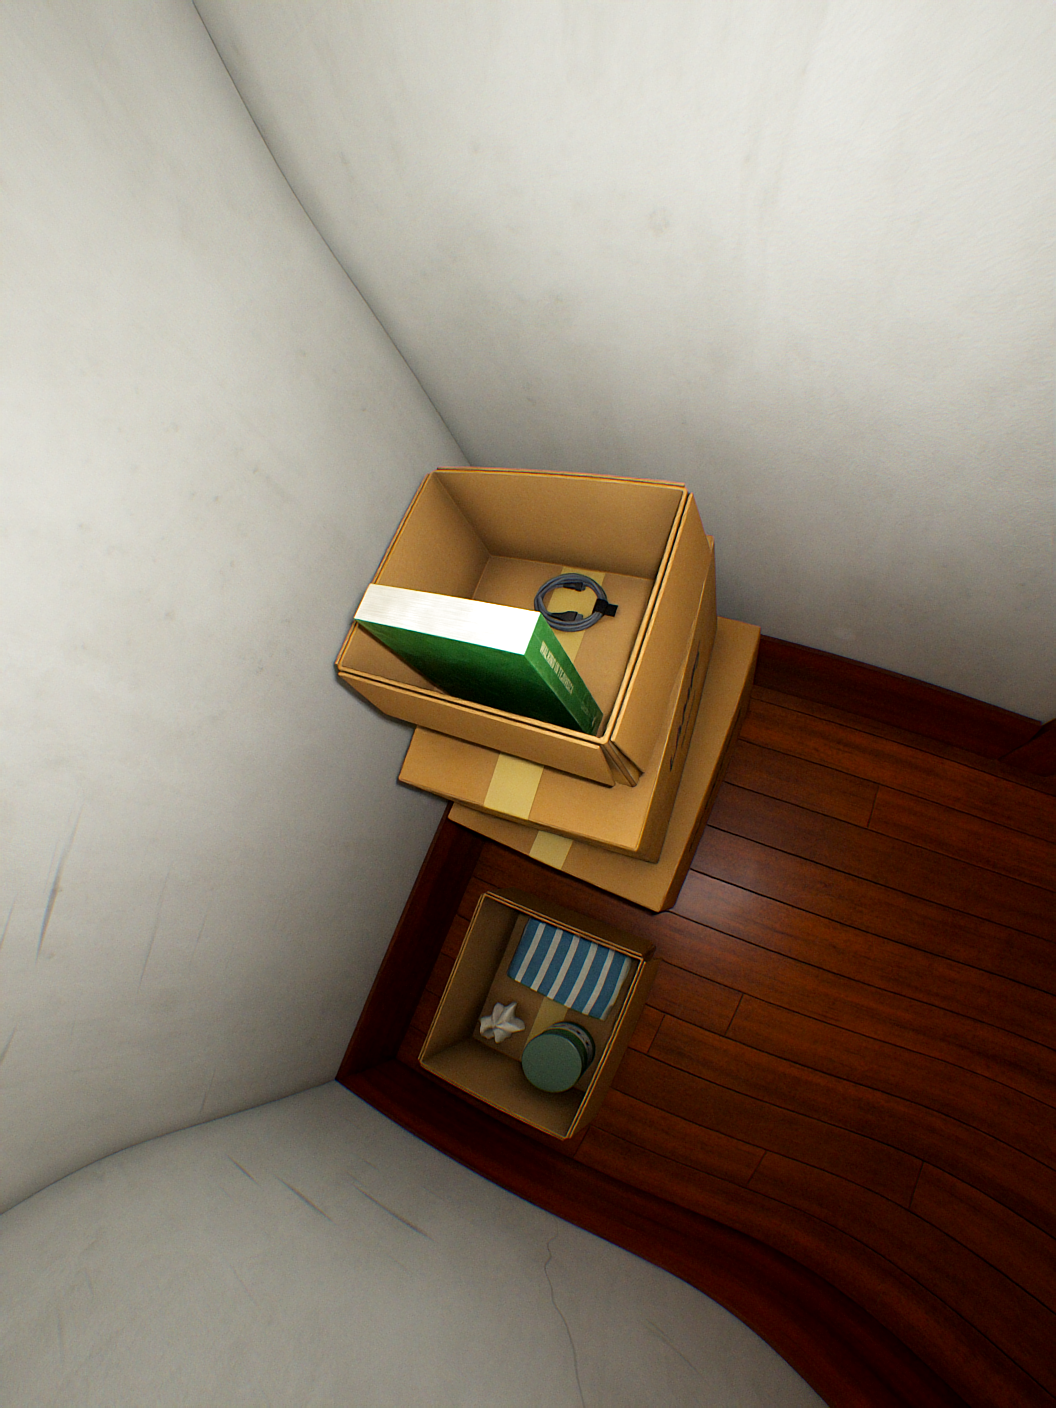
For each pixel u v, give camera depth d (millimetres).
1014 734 657
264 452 432
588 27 214
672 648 407
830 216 240
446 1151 746
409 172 299
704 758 673
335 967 766
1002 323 252
